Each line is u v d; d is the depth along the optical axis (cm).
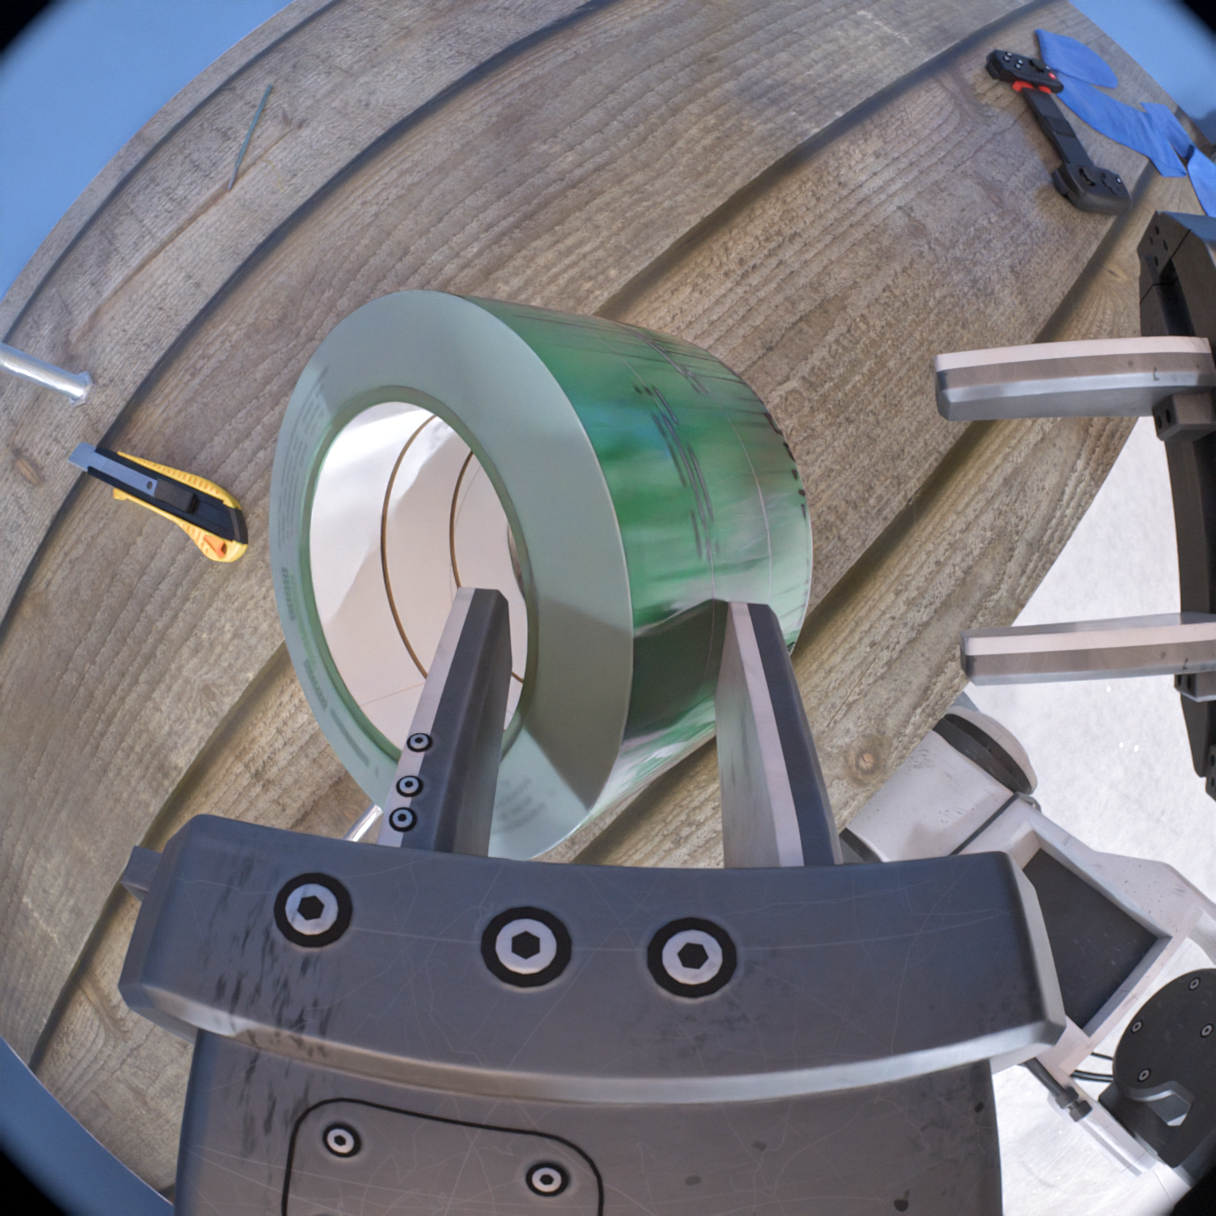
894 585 36.6
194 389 35.7
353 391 12.9
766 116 36.6
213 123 35.7
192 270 35.7
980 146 36.9
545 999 5.1
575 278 36.3
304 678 16.7
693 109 36.4
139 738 35.6
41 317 35.3
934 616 36.7
